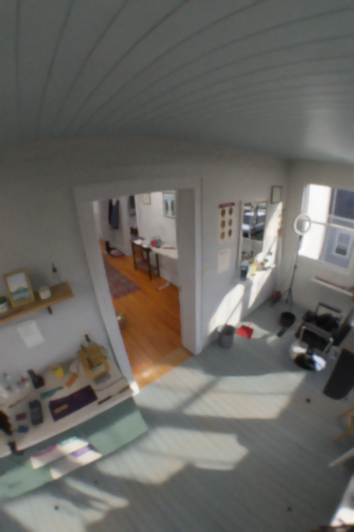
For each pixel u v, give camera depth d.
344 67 0.256
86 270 1.320
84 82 0.393
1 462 0.649
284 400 1.819
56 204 1.057
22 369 1.147
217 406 1.860
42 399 1.044
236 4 0.156
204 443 1.497
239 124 0.974
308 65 0.297
